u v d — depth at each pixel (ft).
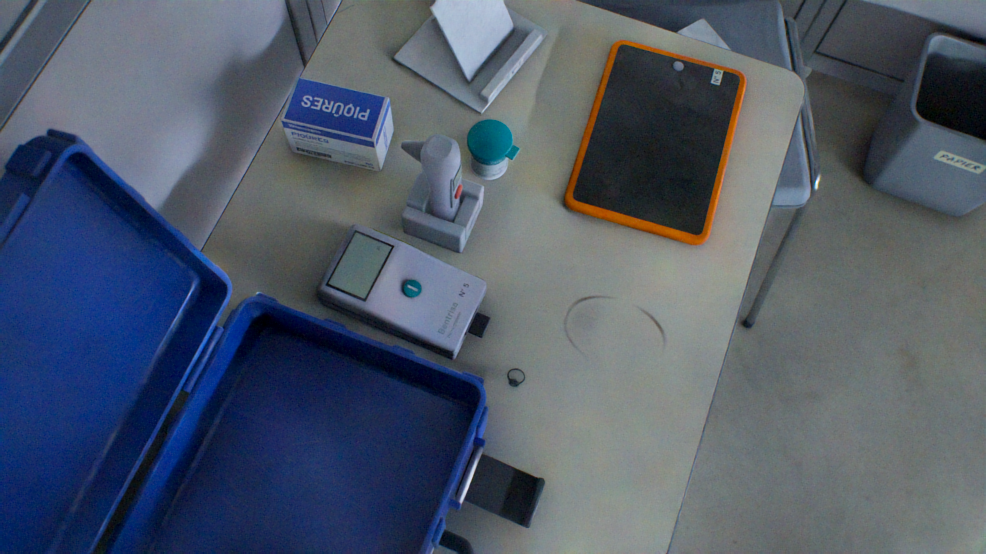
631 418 3.243
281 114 3.686
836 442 5.673
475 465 3.026
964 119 6.209
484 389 2.954
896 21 5.925
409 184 3.580
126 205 2.613
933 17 5.776
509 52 3.810
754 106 3.762
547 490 3.138
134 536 2.862
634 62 3.779
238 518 3.058
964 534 5.474
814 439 5.676
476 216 3.498
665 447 3.207
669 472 3.174
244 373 3.248
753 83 3.805
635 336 3.362
